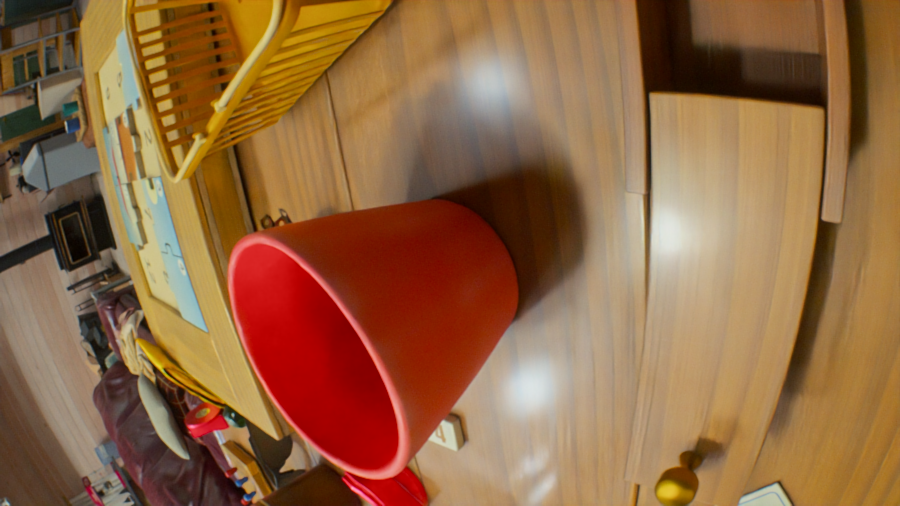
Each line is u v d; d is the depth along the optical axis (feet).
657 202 0.448
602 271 0.658
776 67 0.412
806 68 0.389
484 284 0.664
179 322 1.546
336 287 0.503
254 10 0.936
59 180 11.444
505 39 0.628
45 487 12.299
